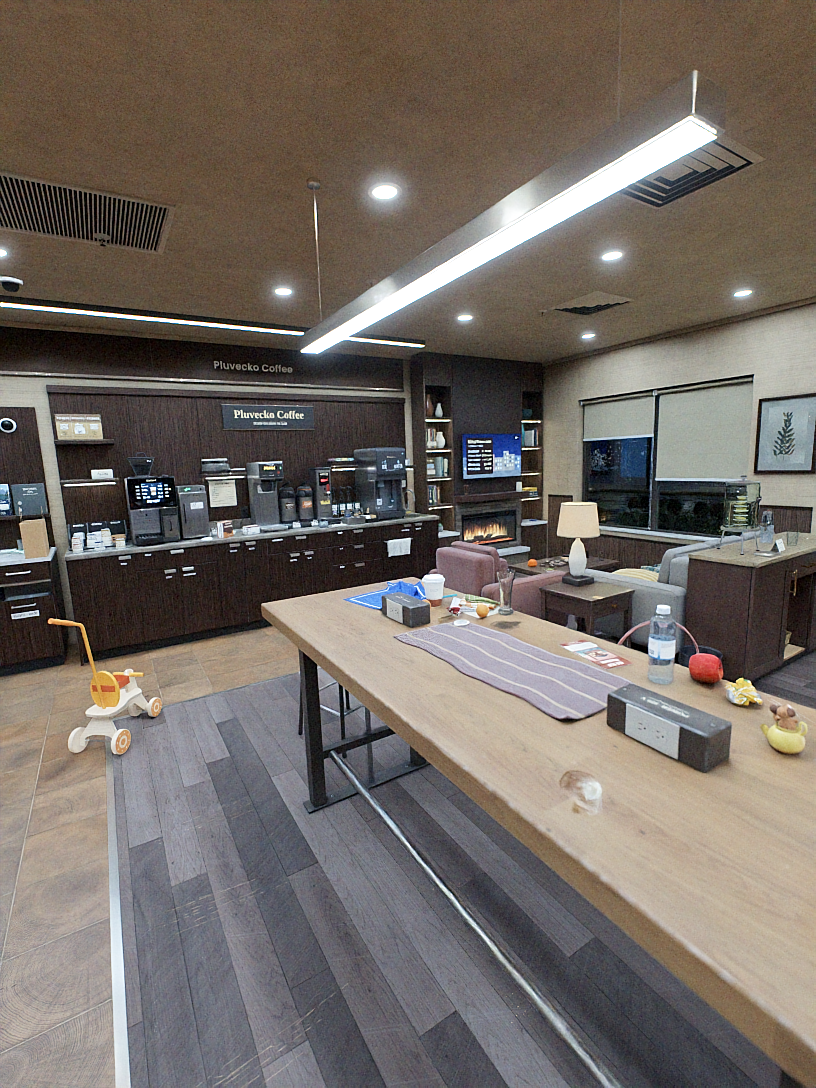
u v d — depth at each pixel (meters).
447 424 6.070
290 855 1.960
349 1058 1.275
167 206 2.316
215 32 1.406
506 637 1.669
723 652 3.167
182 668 3.851
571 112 1.797
